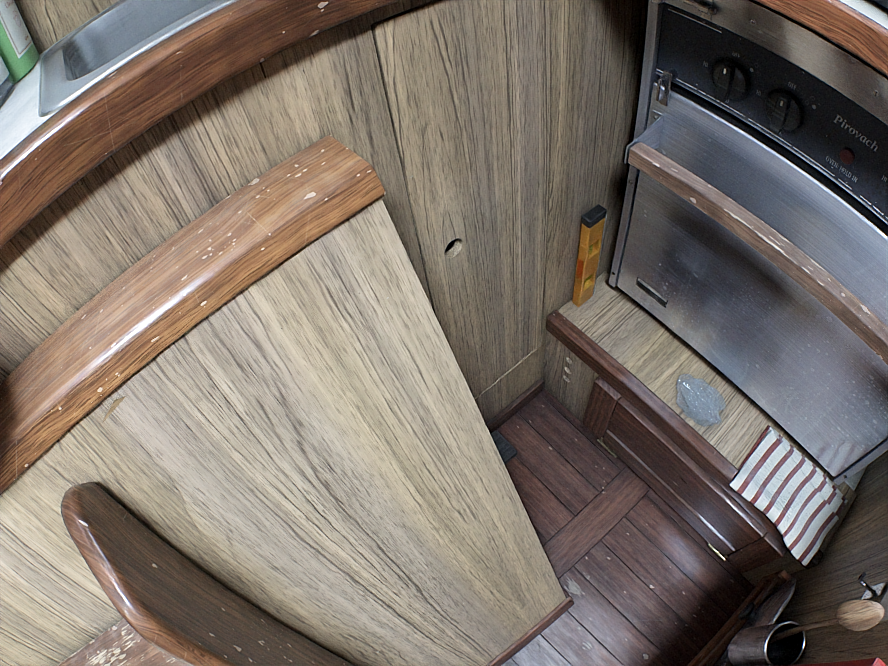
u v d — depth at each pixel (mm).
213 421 383
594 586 916
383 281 424
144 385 340
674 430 796
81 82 281
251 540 444
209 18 274
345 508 493
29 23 375
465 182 567
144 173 320
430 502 557
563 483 1039
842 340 532
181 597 333
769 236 484
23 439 287
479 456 572
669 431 811
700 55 487
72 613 351
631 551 943
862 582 396
